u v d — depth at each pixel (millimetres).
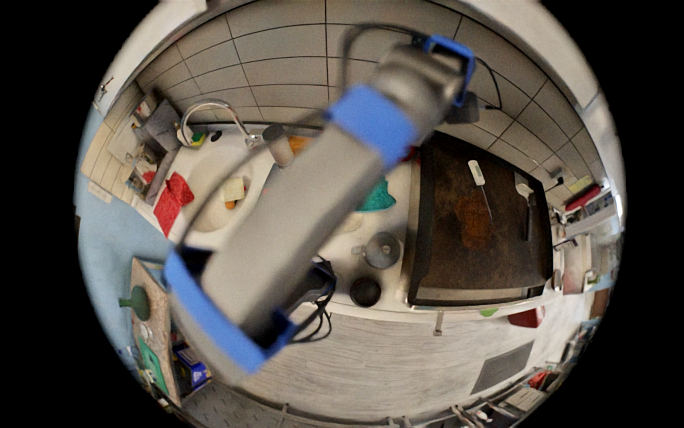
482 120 397
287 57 356
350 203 78
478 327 1115
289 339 123
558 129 238
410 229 477
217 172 723
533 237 369
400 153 87
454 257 347
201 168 641
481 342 1043
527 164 451
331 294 260
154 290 407
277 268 67
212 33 223
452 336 1104
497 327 1087
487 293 338
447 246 356
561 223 548
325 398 855
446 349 1055
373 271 492
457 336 1099
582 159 223
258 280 65
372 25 81
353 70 381
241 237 71
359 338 1119
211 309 57
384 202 557
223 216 693
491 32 153
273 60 361
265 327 82
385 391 901
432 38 95
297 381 916
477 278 328
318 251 82
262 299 65
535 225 386
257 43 299
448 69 81
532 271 326
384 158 81
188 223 64
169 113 474
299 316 1164
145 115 331
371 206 558
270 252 69
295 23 253
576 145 213
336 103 77
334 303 450
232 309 61
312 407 792
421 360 1027
